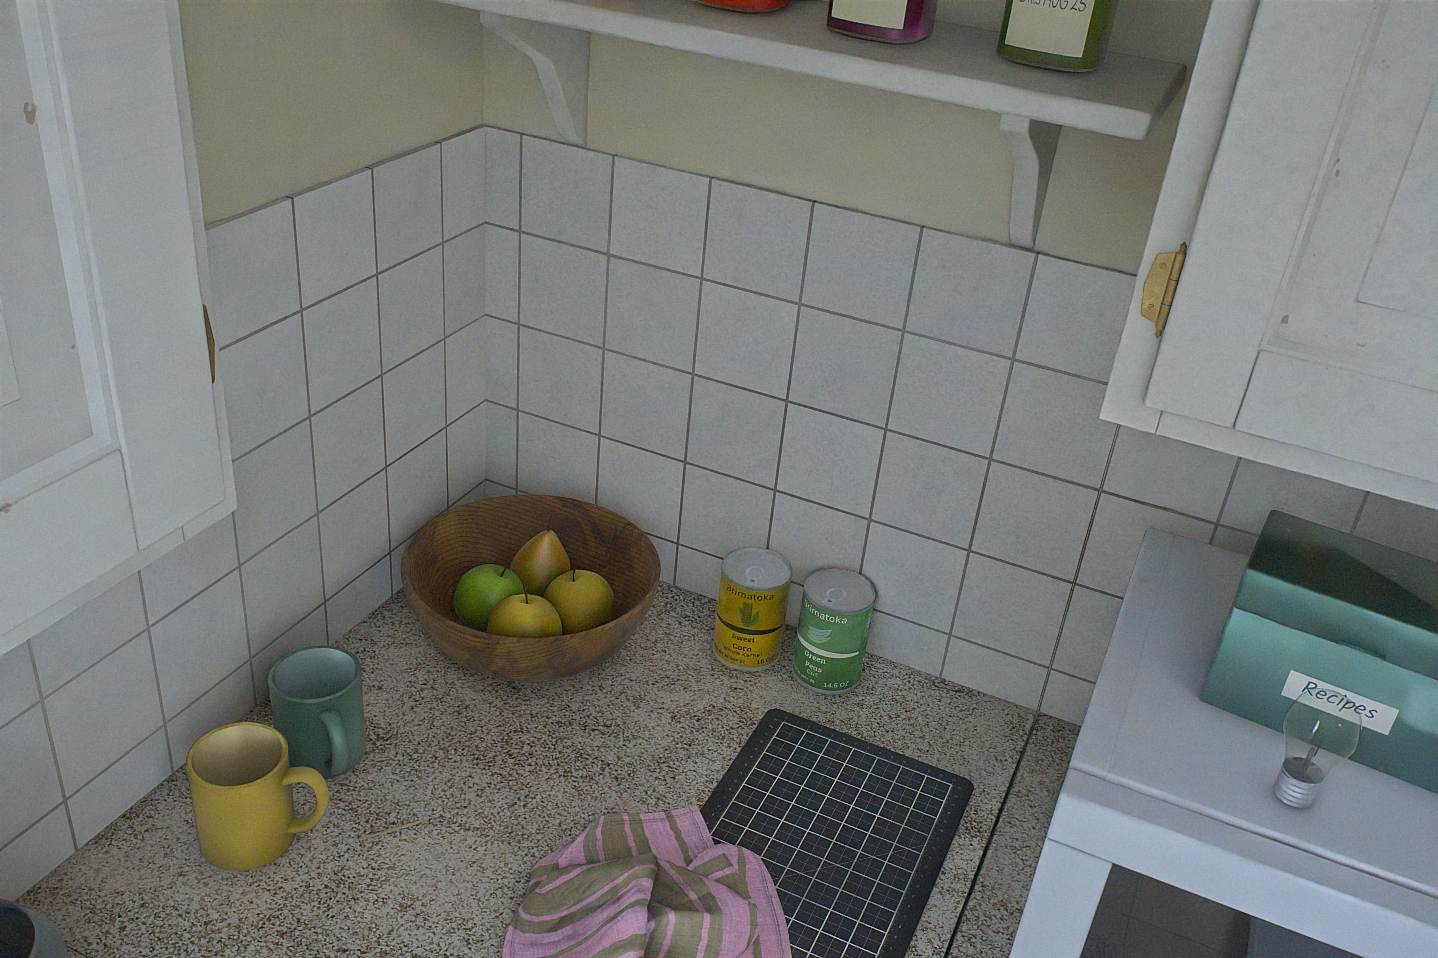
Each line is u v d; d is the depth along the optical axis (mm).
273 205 1083
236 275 1067
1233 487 1168
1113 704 923
